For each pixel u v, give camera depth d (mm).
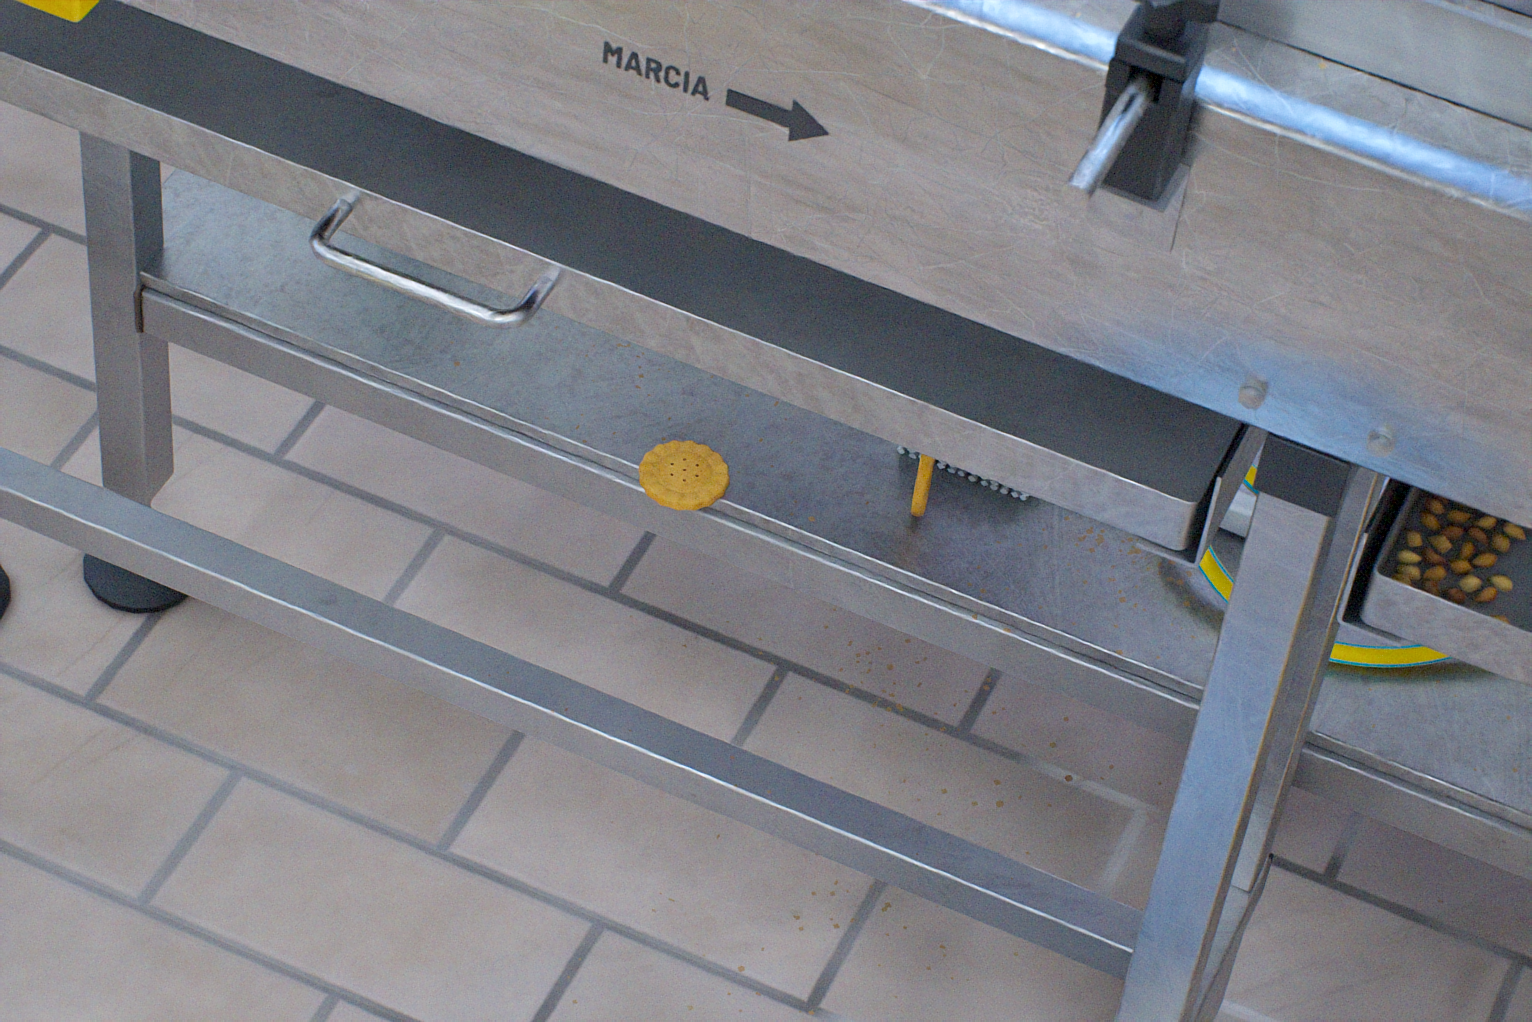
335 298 2281
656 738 2151
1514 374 1579
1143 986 1977
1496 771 2105
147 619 2485
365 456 2602
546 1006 2302
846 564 2185
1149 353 1660
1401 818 2124
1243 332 1628
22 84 1867
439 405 2244
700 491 2189
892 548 2181
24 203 2745
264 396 2633
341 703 2451
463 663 2177
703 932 2351
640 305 1784
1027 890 2100
